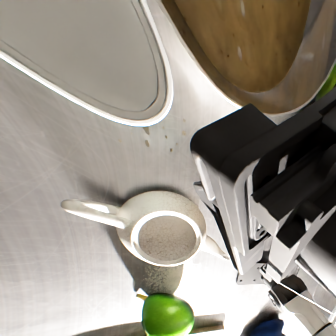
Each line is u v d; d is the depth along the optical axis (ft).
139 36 0.435
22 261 1.018
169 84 0.440
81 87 0.429
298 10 0.928
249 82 0.909
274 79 0.952
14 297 1.078
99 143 0.909
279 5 0.894
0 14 0.405
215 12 0.817
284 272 0.308
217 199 0.181
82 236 1.024
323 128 0.169
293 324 2.445
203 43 0.816
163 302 1.211
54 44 0.416
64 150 0.897
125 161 0.953
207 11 0.809
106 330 1.313
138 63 0.440
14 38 0.410
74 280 1.106
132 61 0.437
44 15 0.411
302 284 1.368
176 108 0.950
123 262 1.151
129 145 0.937
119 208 0.942
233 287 1.660
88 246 1.050
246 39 0.866
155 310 1.175
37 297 1.100
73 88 0.426
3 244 0.981
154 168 1.008
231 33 0.843
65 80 0.424
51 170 0.910
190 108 0.971
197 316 1.621
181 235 1.214
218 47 0.835
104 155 0.925
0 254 0.994
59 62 0.420
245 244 0.239
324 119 0.168
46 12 0.411
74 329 1.236
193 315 1.301
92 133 0.896
